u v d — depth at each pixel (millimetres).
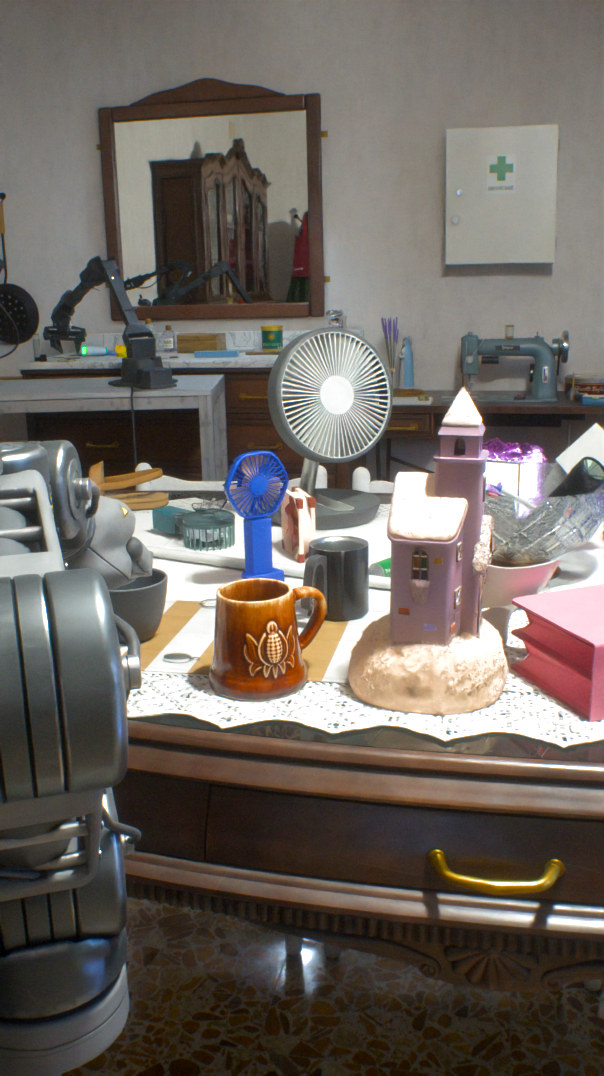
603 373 3612
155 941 1826
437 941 819
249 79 3600
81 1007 620
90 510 735
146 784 893
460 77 3454
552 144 3313
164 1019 1628
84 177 3817
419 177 3568
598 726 866
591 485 1195
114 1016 643
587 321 3577
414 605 899
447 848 817
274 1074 1507
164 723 900
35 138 3817
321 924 840
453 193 3418
